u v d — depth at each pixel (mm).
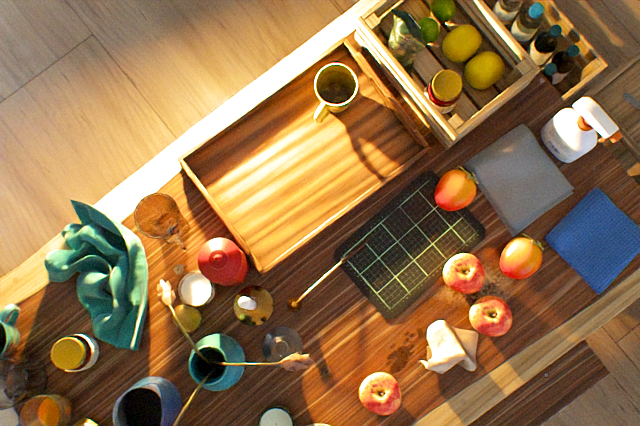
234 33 2656
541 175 1834
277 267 1818
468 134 1853
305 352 1797
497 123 1855
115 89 2635
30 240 2580
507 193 1830
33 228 2584
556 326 1803
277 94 1852
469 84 1830
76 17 2662
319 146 1842
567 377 2086
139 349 1798
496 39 1809
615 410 2518
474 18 1847
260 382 1790
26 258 2573
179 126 2621
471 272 1749
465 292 1760
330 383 1789
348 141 1843
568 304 1808
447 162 1845
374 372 1792
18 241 2580
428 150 1812
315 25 2659
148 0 2669
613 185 1839
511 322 1753
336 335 1801
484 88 1818
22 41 2653
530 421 2074
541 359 1795
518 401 2079
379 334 1801
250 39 2654
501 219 1829
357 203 1798
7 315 1719
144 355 1797
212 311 1808
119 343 1793
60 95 2633
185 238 1826
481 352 1797
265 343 1794
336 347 1798
